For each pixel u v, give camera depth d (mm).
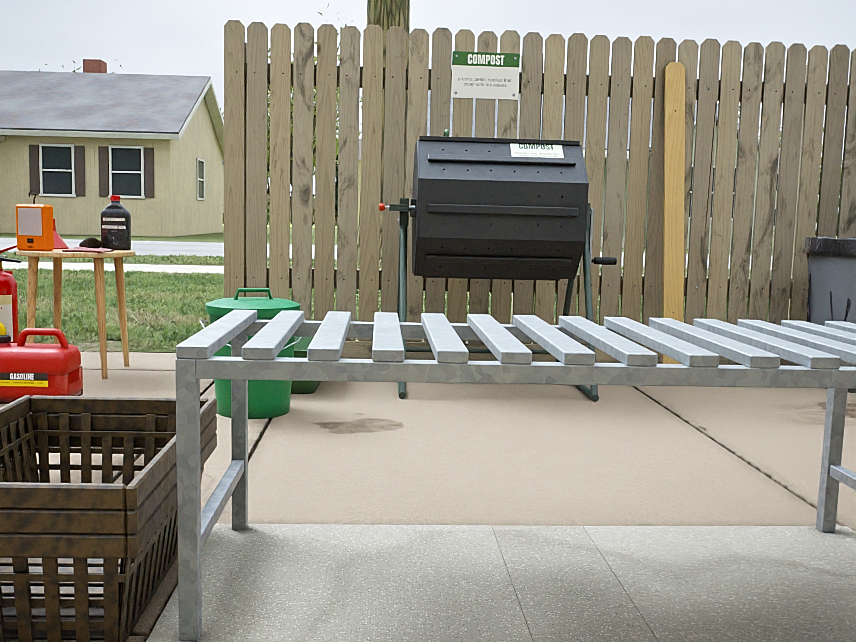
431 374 1267
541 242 3169
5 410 1639
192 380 1249
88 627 1251
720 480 2209
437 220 3130
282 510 1901
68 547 1198
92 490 1190
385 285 3842
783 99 3851
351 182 3779
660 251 3890
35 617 1366
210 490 2026
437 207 3111
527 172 3161
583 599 1479
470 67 3744
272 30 3682
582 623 1389
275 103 3720
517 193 3134
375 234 3812
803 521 1912
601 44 3763
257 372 1253
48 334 2908
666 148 3760
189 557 1281
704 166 3853
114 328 4540
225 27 3670
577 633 1355
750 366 1293
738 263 3916
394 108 3750
